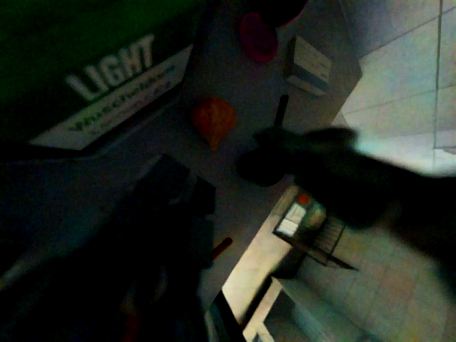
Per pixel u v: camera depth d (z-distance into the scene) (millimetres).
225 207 192
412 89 350
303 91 236
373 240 1741
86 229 121
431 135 439
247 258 1495
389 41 290
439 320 1160
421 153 519
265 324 1454
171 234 52
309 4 211
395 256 1539
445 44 264
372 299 1455
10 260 94
